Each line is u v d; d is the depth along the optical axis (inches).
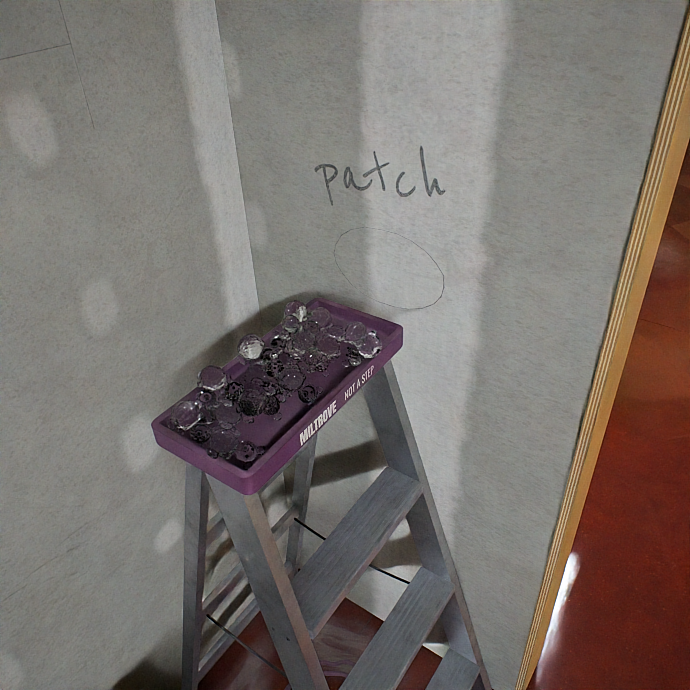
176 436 33.72
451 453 51.94
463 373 46.56
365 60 38.06
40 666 48.50
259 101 44.58
